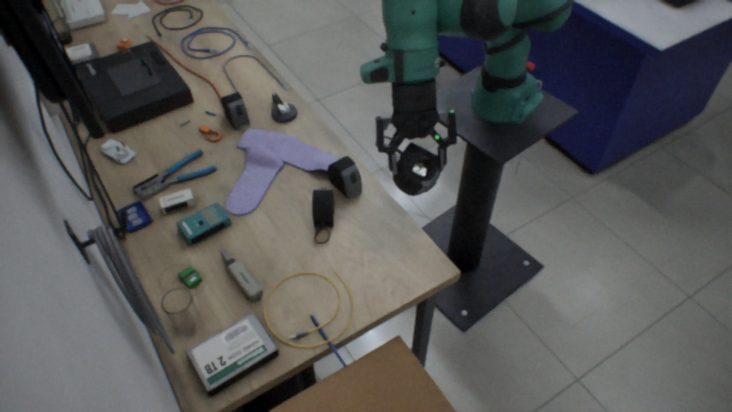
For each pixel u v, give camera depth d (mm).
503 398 1821
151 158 1430
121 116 1475
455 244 2035
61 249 577
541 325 1998
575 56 2249
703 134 2676
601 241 2248
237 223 1284
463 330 1972
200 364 1026
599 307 2046
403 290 1162
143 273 1193
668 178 2481
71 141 1476
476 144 1495
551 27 1302
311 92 2910
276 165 1391
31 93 1055
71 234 675
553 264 2175
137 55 1649
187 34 1819
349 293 1153
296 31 3300
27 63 597
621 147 2405
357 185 1323
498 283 2101
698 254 2202
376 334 1978
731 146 2619
